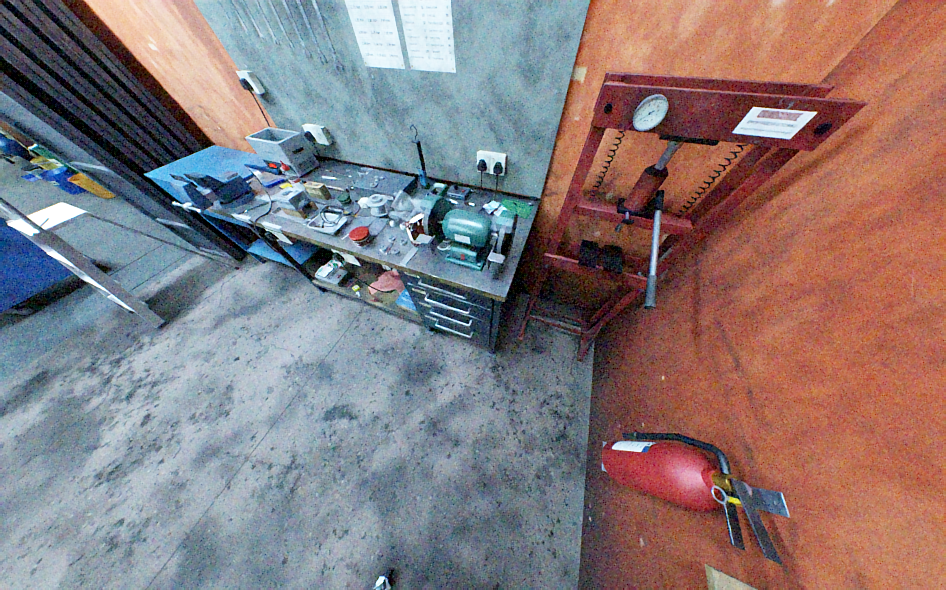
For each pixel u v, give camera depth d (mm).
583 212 859
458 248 849
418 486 1182
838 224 477
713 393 637
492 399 1422
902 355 353
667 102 519
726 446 563
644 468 609
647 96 537
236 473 1225
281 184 1287
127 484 1204
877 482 341
